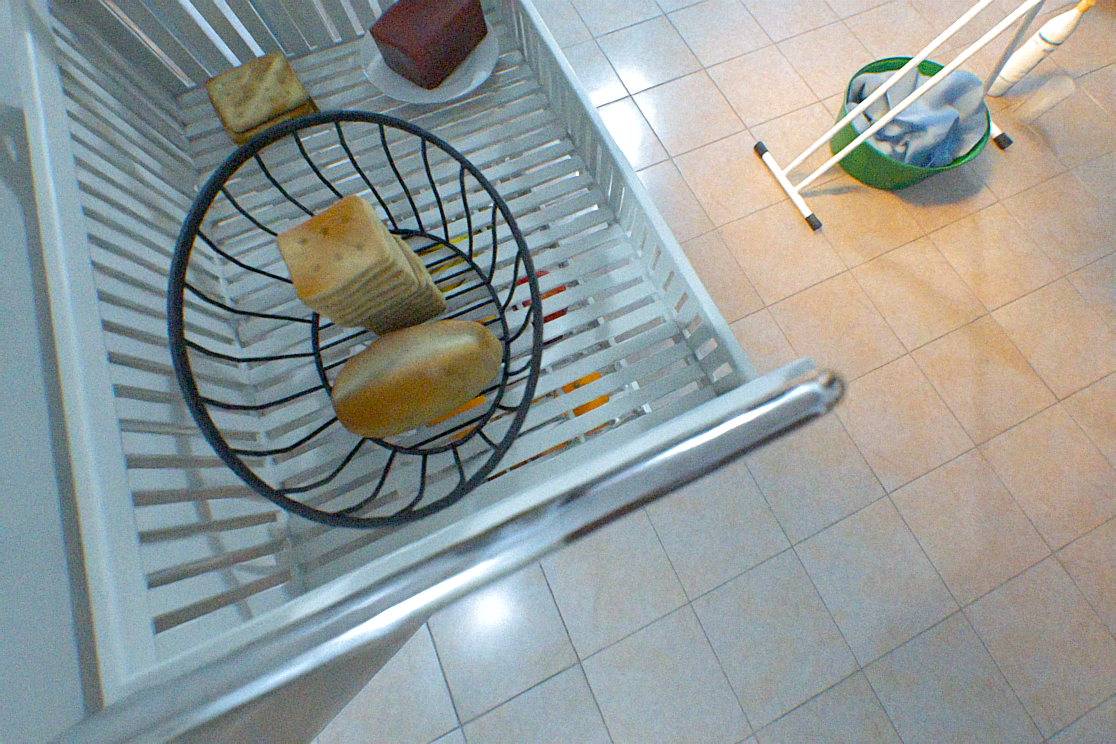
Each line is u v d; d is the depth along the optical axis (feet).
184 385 0.533
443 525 0.689
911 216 3.865
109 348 0.524
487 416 0.727
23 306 0.595
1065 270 3.718
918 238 3.800
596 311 0.798
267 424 0.732
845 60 4.387
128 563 0.435
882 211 3.871
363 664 0.940
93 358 0.494
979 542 3.079
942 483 3.195
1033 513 3.140
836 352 3.481
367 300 0.594
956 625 2.927
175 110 0.908
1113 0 4.679
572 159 0.896
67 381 0.467
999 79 4.123
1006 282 3.679
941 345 3.508
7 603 0.452
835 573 3.011
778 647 2.877
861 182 3.938
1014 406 3.369
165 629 0.588
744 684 2.814
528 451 0.723
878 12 4.588
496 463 0.514
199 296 0.609
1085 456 3.263
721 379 0.708
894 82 3.186
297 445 0.620
